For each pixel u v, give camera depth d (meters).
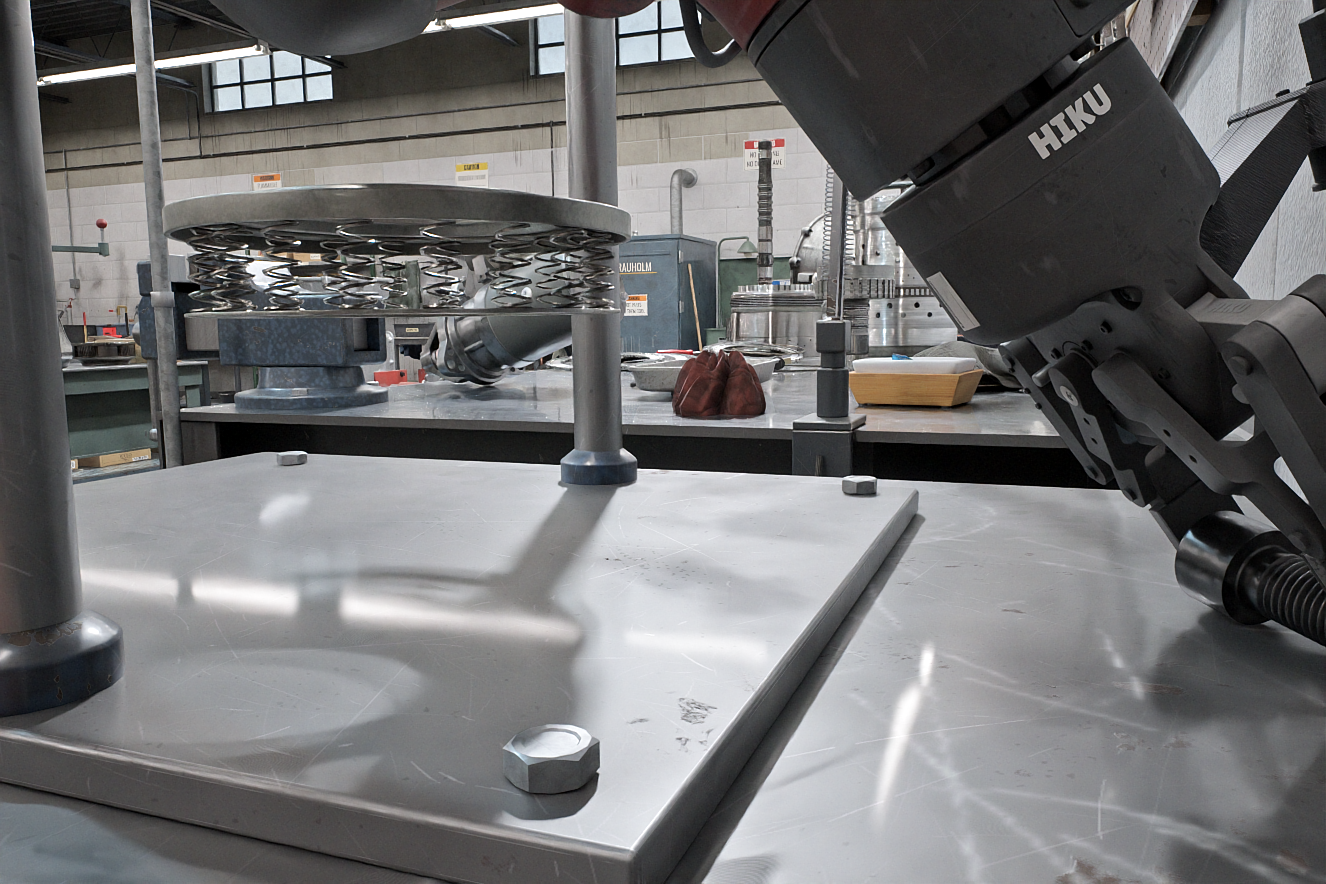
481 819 0.162
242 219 0.282
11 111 0.206
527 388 1.411
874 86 0.237
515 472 0.539
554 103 8.770
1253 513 0.462
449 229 0.410
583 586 0.304
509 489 0.484
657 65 8.389
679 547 0.355
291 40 0.196
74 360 2.688
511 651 0.245
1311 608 0.267
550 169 8.863
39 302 0.213
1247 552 0.289
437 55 9.132
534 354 1.417
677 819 0.167
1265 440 0.243
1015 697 0.243
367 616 0.276
